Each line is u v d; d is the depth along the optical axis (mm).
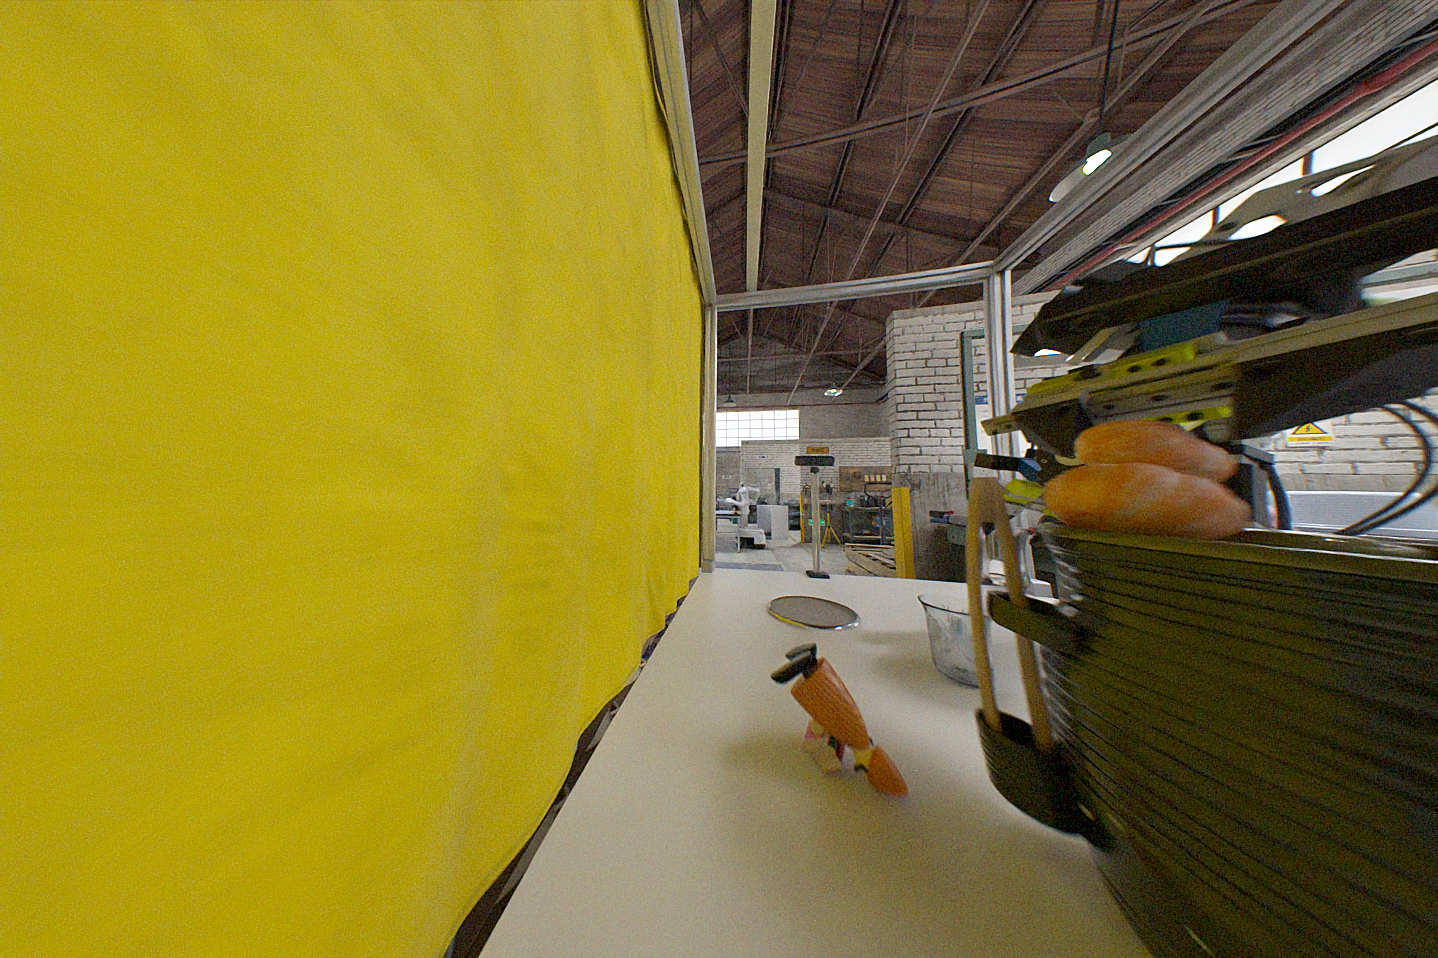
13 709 86
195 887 116
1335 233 237
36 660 86
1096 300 296
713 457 1080
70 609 88
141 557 95
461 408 172
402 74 165
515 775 228
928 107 3951
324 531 130
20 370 84
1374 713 157
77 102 94
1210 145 5270
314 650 130
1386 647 157
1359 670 160
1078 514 224
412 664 152
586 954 190
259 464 113
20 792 88
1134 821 196
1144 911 202
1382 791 152
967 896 222
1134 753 192
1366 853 154
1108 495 207
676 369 701
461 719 174
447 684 164
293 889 133
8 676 85
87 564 89
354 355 139
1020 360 1861
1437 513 1365
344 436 135
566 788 804
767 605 698
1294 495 1461
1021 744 264
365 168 148
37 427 85
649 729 333
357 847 143
